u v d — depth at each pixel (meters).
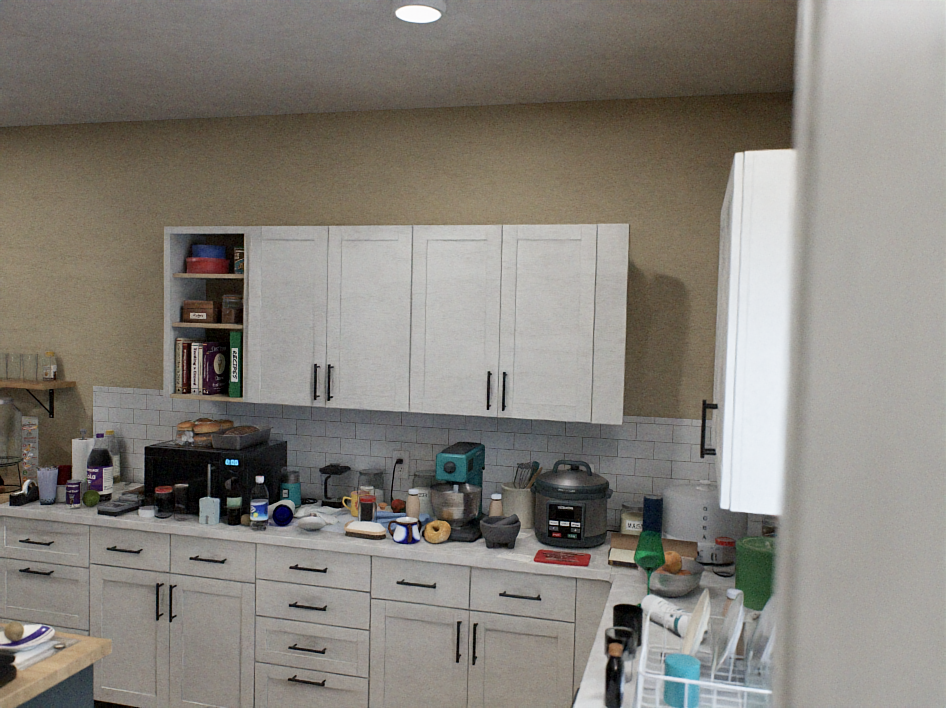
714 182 3.368
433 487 3.383
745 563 2.576
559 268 3.227
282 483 3.685
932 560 0.264
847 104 0.453
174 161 4.033
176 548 3.401
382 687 3.181
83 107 3.832
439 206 3.684
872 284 0.370
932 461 0.268
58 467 3.823
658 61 2.936
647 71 3.058
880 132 0.366
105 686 3.534
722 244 2.682
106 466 3.716
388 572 3.154
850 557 0.396
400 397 3.418
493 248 3.285
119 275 4.145
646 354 3.471
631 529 3.217
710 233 3.381
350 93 3.469
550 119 3.535
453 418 3.701
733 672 2.090
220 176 3.969
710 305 3.393
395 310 3.416
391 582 3.152
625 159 3.459
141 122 4.072
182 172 4.024
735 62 2.926
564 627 2.980
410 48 2.859
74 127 4.178
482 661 3.069
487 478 3.672
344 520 3.521
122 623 3.497
